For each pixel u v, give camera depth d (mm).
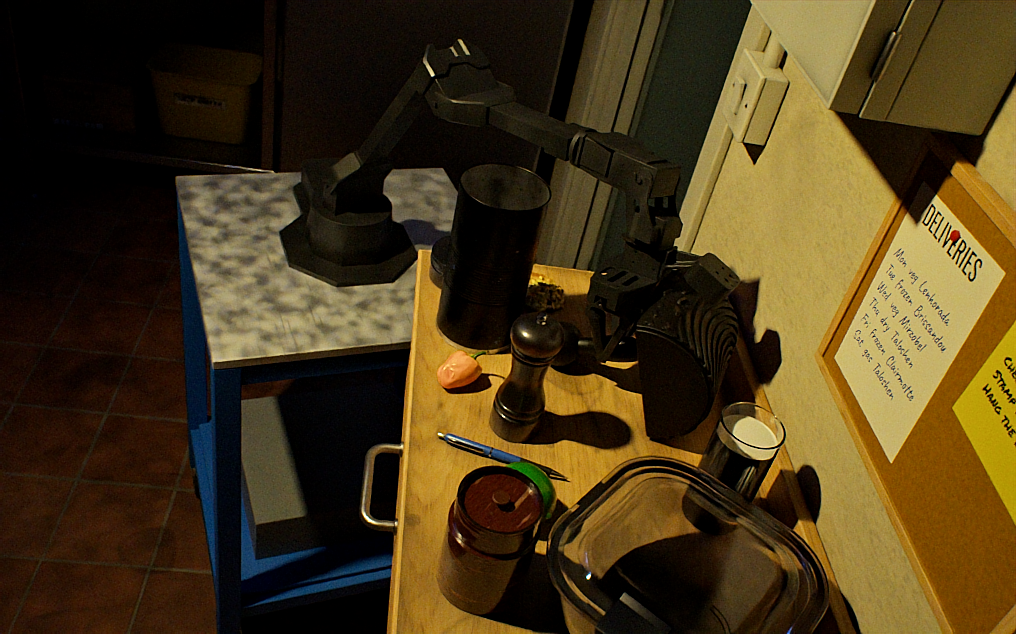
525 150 2457
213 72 2808
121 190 2837
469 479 771
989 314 648
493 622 784
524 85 2341
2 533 1819
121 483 1968
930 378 706
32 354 2221
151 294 2473
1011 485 604
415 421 958
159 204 2814
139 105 2698
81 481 1954
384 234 1397
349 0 2193
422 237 1506
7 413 2064
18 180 2778
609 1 2050
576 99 2391
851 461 833
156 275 2537
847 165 907
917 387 722
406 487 885
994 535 616
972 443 648
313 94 2339
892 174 823
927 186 741
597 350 1019
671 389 948
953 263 695
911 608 719
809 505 901
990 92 676
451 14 2221
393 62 2292
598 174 988
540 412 947
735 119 1123
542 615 798
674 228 953
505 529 737
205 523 1674
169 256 2620
